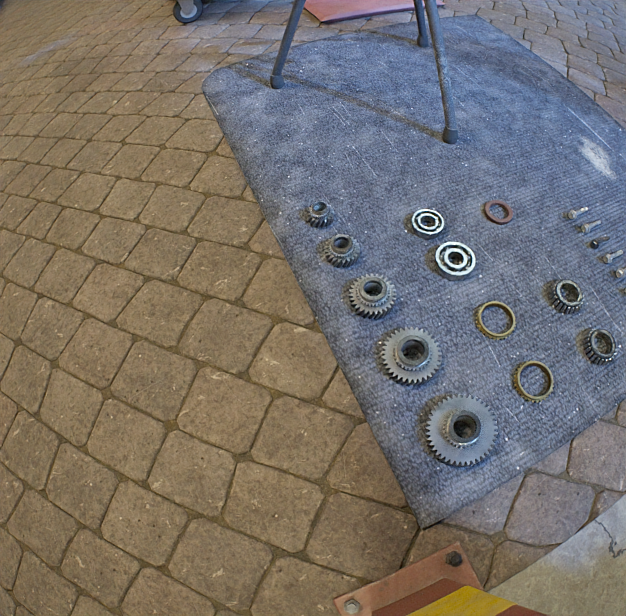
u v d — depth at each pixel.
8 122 1.059
